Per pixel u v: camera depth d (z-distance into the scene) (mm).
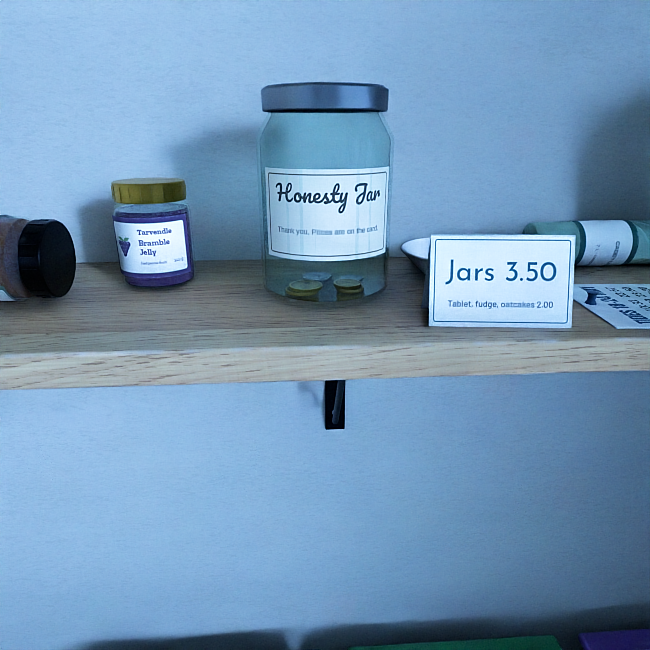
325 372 332
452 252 354
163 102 483
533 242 351
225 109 489
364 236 374
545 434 654
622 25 483
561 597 767
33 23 453
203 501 659
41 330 352
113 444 619
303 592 730
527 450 661
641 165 533
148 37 463
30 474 628
